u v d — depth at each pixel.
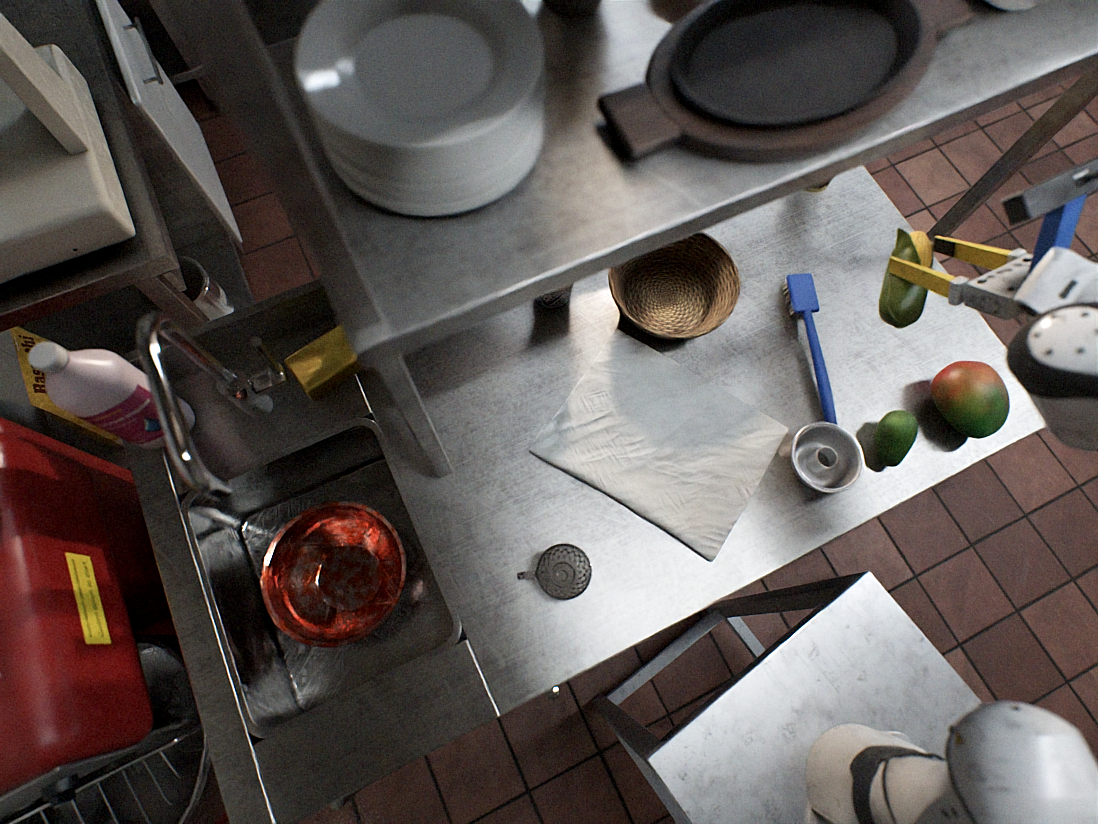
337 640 0.984
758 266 1.086
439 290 0.510
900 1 0.588
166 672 1.238
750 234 1.108
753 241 1.103
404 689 0.851
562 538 0.924
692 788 0.845
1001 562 1.826
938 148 2.330
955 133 2.354
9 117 1.028
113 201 1.008
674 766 0.854
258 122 0.298
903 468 0.972
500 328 1.034
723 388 1.009
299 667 1.026
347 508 1.038
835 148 0.569
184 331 0.746
